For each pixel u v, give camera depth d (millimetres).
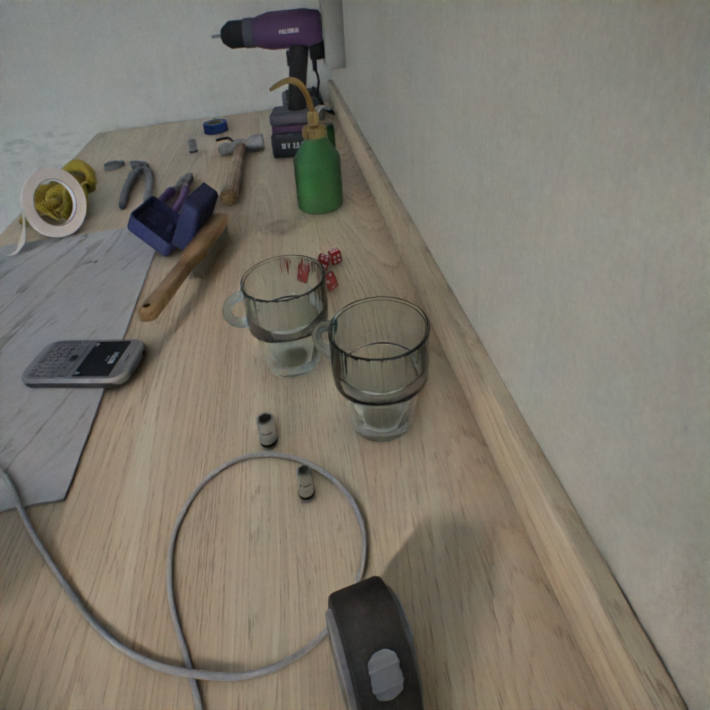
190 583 357
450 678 298
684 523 222
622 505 267
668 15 198
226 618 336
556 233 303
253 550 374
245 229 819
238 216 864
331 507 397
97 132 1478
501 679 295
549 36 285
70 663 321
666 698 235
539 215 321
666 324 219
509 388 404
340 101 1220
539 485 335
